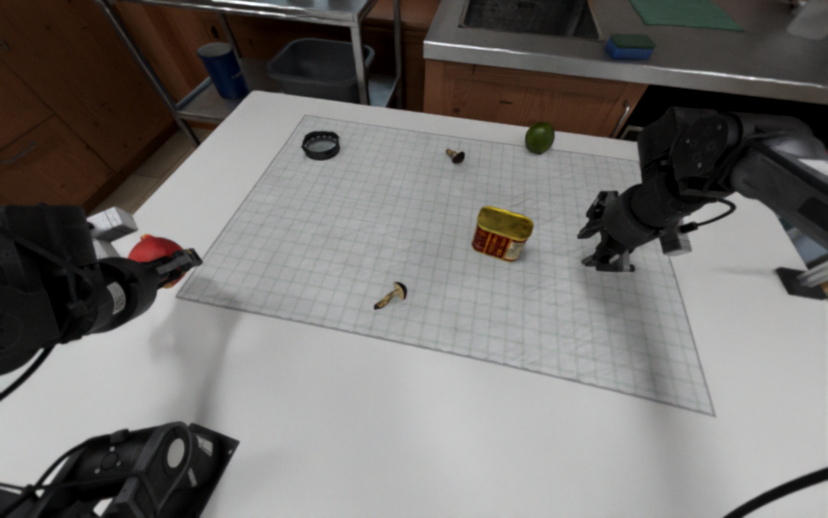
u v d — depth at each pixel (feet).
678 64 2.502
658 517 1.320
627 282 1.966
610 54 2.544
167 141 6.435
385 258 2.028
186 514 1.278
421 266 2.000
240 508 1.306
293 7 2.674
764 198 0.795
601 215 1.723
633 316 1.836
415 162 2.571
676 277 1.999
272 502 1.320
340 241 2.098
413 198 2.338
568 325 1.795
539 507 1.330
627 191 1.346
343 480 1.367
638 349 1.725
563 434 1.486
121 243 2.052
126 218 1.163
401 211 2.262
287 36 4.844
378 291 1.892
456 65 2.812
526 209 2.301
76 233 0.869
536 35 2.759
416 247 2.083
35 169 4.377
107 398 1.530
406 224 2.194
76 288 0.840
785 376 1.662
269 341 1.707
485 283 1.940
